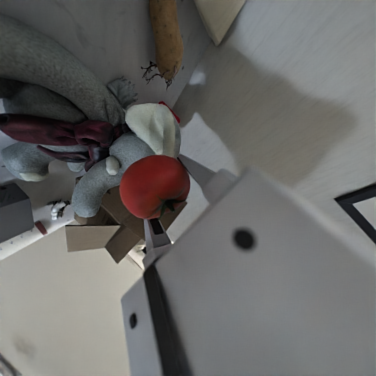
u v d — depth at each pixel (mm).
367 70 253
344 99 281
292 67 294
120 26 176
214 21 239
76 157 173
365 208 333
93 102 139
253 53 312
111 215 359
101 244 500
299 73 293
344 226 383
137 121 159
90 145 160
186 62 319
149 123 168
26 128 127
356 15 234
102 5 150
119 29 178
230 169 462
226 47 329
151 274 60
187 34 260
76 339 953
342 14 239
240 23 300
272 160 392
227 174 60
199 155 493
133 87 242
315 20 255
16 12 117
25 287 945
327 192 366
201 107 416
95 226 325
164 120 144
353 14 235
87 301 1084
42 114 136
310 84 293
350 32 244
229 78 353
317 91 293
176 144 140
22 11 118
